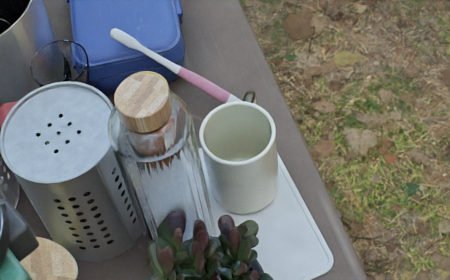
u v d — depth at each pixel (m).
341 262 0.988
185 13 1.213
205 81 1.097
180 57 1.115
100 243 0.981
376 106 2.147
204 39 1.185
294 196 1.038
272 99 1.120
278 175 1.022
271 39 2.292
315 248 0.998
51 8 1.243
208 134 0.989
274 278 0.982
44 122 0.912
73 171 0.876
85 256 1.004
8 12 1.158
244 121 1.007
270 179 0.991
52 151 0.891
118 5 1.132
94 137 0.895
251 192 0.987
